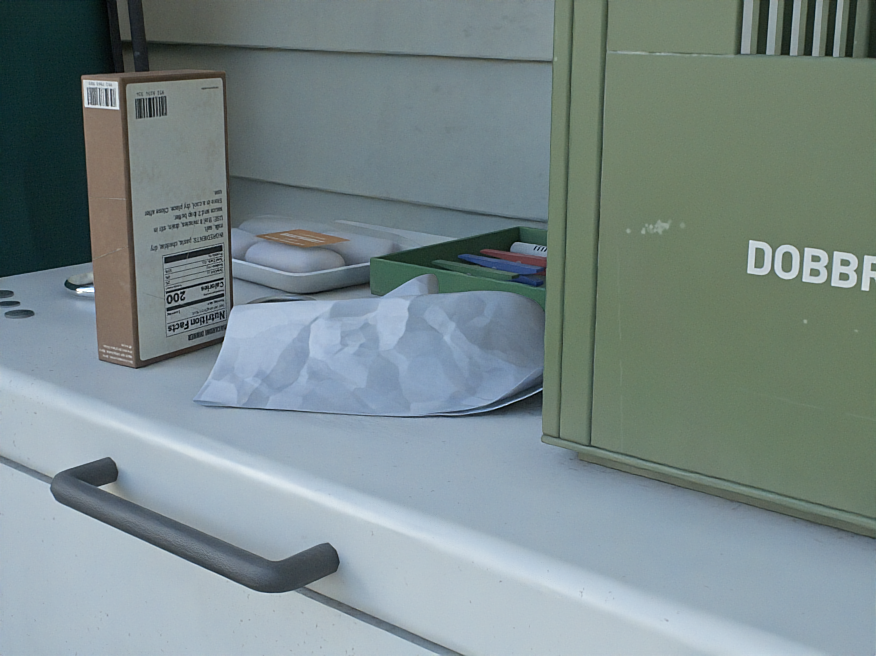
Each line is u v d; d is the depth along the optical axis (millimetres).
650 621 505
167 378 795
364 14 1450
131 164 783
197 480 685
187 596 720
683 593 512
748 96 549
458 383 759
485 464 653
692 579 525
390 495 611
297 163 1567
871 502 549
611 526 577
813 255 544
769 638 479
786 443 569
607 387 624
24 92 1348
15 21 1330
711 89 560
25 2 1335
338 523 616
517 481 630
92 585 786
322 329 782
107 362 829
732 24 548
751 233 561
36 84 1357
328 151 1529
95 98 782
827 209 537
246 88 1612
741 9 546
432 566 579
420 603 588
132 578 754
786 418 567
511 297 803
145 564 742
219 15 1612
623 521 583
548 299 634
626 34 581
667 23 567
